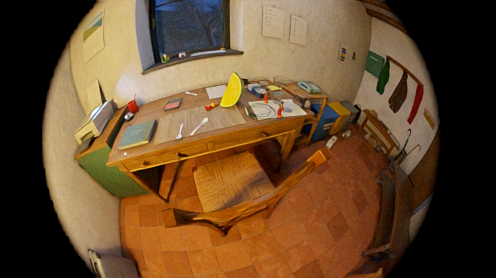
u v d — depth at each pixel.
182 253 0.651
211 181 0.689
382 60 0.780
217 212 0.213
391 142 1.013
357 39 0.861
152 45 0.750
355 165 1.243
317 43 0.909
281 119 0.636
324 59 1.076
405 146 0.714
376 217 0.640
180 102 0.771
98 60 0.330
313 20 0.697
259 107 0.714
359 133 1.735
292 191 1.094
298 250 0.681
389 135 1.058
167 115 0.666
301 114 0.680
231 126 0.590
